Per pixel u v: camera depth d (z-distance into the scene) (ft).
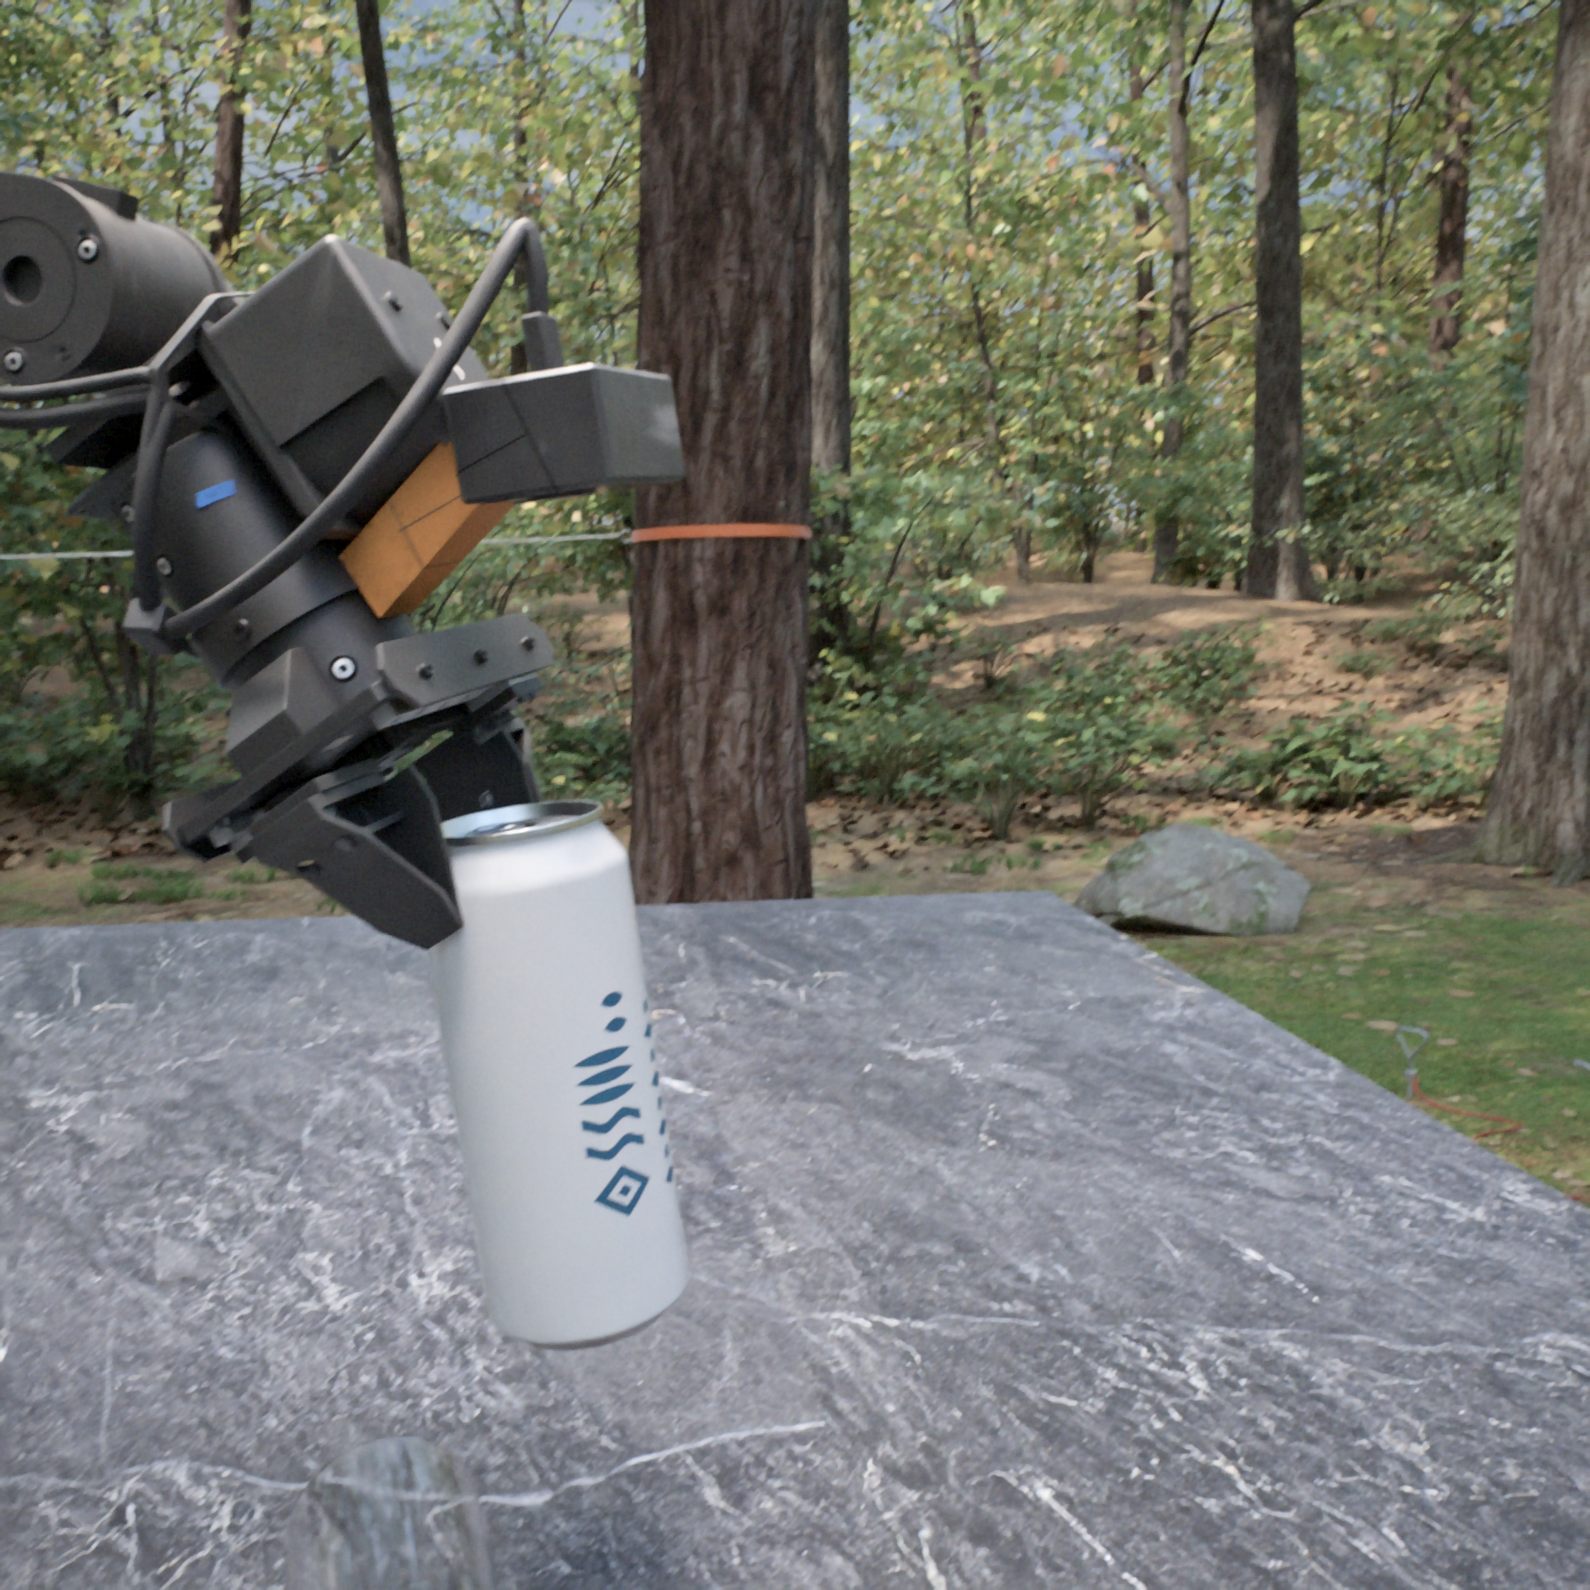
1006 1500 1.796
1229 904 16.189
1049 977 4.206
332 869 1.435
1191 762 31.881
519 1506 1.785
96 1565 1.678
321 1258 2.447
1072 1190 2.719
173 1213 2.624
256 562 1.506
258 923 4.899
